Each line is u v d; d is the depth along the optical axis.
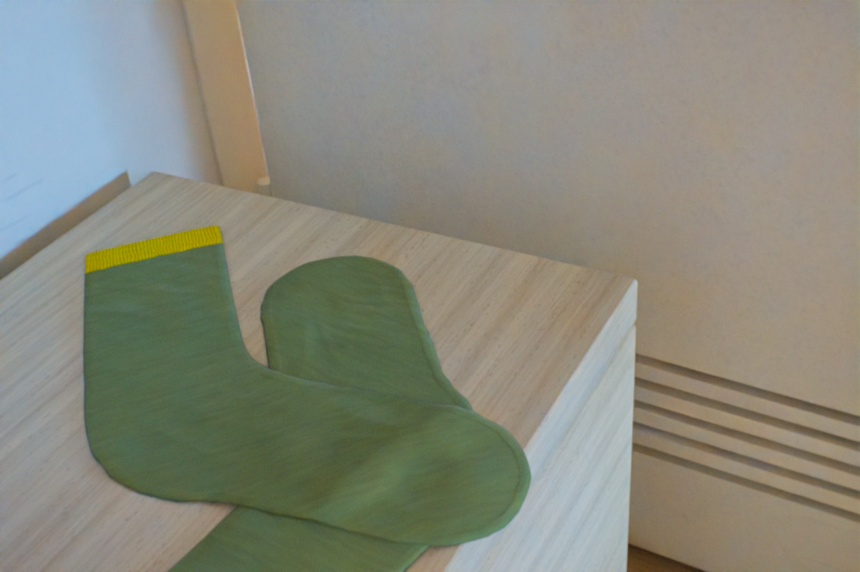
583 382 0.536
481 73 0.703
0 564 0.453
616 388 0.594
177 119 0.796
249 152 0.876
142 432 0.514
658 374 0.761
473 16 0.682
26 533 0.468
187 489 0.479
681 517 0.827
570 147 0.697
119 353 0.569
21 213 0.682
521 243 0.764
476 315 0.571
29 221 0.690
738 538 0.806
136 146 0.763
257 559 0.441
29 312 0.614
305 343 0.561
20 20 0.647
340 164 0.820
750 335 0.699
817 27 0.565
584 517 0.596
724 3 0.587
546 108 0.690
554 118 0.691
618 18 0.627
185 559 0.445
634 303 0.588
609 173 0.691
